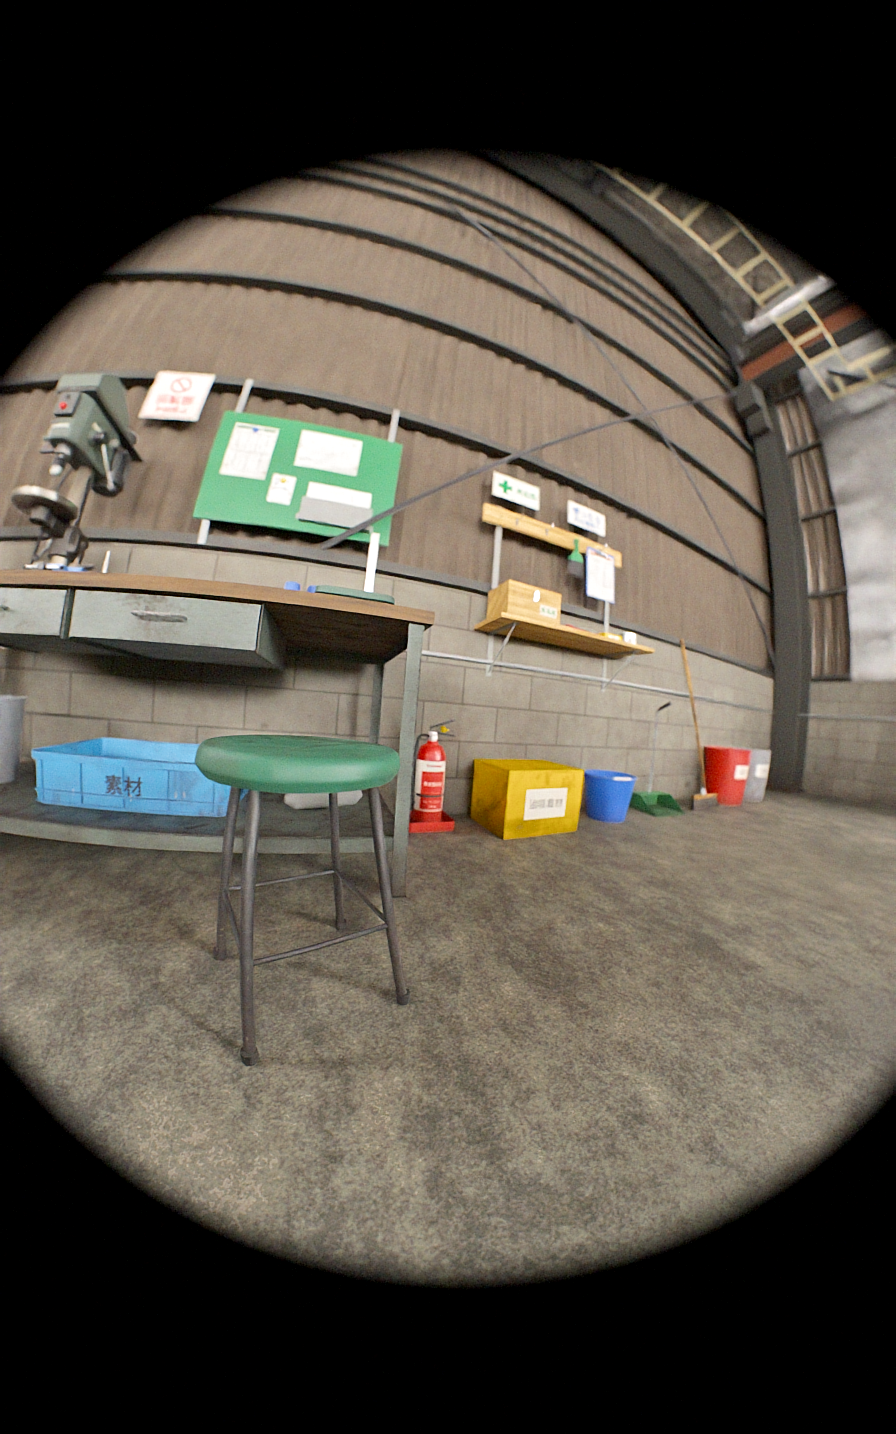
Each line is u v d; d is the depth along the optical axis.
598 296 2.321
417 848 1.311
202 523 1.315
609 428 2.287
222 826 0.821
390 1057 0.422
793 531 3.060
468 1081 0.390
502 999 0.570
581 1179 0.237
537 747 2.001
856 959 0.536
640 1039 0.458
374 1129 0.301
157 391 1.137
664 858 1.311
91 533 1.116
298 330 1.435
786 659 2.990
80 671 1.138
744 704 2.893
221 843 0.761
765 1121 0.256
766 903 0.884
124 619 0.652
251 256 1.227
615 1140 0.285
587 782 1.920
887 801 2.197
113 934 0.528
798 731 3.093
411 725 0.929
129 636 0.660
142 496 1.247
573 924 0.841
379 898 0.914
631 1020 0.504
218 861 0.971
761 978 0.561
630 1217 0.181
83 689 1.148
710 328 2.886
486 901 0.949
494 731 1.893
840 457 2.406
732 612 2.954
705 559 2.743
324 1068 0.383
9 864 0.591
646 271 2.645
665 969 0.641
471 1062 0.426
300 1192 0.201
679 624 2.602
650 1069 0.393
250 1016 0.375
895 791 2.139
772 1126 0.245
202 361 1.266
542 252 1.955
